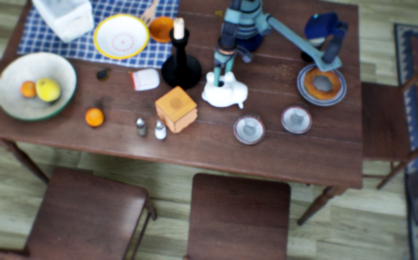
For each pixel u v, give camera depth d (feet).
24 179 7.192
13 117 4.985
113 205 5.532
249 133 4.949
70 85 5.113
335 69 5.330
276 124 5.029
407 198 7.188
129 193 5.611
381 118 6.221
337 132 5.001
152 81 5.219
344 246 6.815
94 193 5.599
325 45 5.580
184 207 7.041
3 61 5.340
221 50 4.391
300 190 7.225
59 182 5.656
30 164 6.074
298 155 4.854
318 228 6.937
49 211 5.475
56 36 5.534
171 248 6.734
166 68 5.333
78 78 5.253
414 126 7.822
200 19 5.728
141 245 6.744
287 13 5.814
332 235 6.891
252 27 5.168
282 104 5.156
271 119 5.058
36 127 4.933
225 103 4.889
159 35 5.547
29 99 5.074
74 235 5.345
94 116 4.850
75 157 7.397
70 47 5.459
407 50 8.615
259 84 5.279
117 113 5.043
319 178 4.733
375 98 6.374
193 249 5.303
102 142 4.867
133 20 5.506
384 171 7.421
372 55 8.556
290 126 4.996
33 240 5.304
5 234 6.769
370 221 7.011
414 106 8.014
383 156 5.945
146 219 6.351
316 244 6.820
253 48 5.472
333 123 5.054
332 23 3.381
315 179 4.727
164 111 4.700
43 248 5.263
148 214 6.385
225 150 4.860
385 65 8.452
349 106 5.166
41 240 5.307
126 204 5.542
